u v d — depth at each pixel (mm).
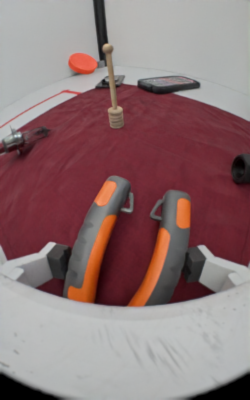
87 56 504
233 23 207
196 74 421
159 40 410
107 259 86
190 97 276
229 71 332
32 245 91
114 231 101
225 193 114
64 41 417
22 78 378
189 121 201
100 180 135
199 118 209
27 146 185
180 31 340
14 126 244
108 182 97
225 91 333
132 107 240
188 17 283
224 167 135
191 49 367
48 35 353
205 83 376
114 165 148
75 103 277
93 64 506
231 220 95
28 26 272
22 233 97
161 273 58
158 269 60
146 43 449
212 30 271
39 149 176
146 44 452
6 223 102
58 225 104
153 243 92
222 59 321
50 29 341
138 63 538
